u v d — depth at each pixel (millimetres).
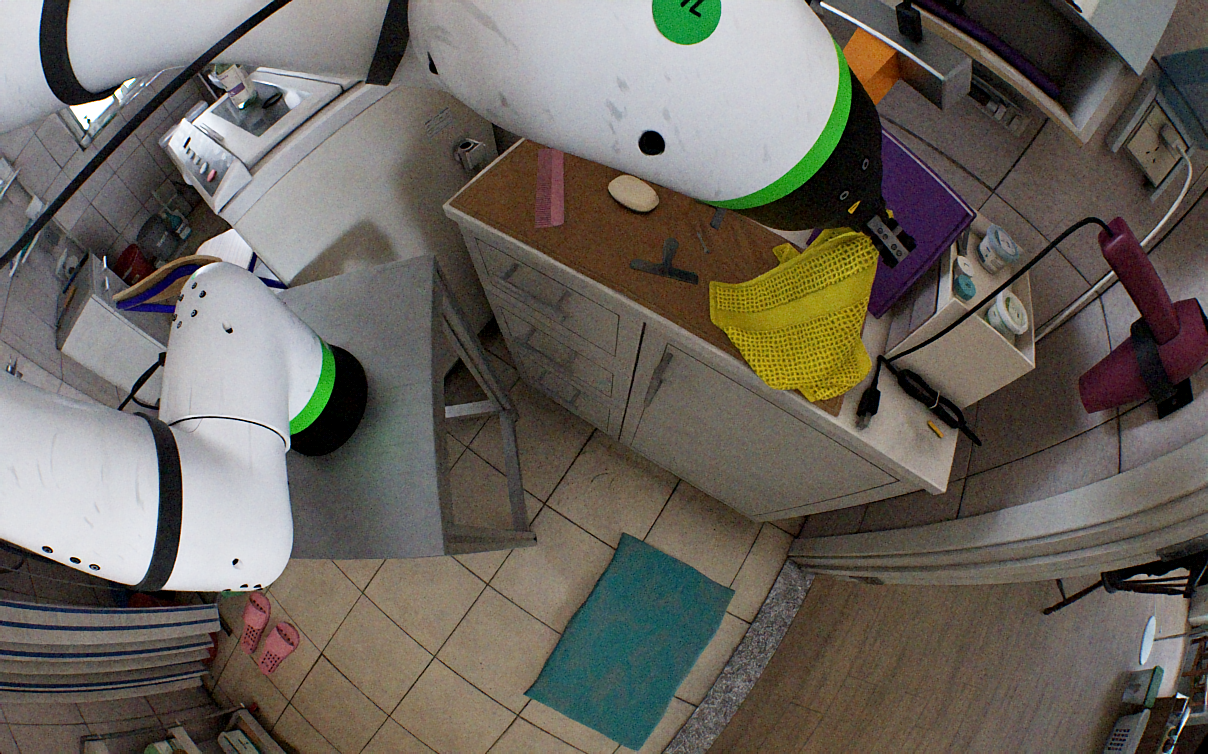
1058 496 282
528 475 1193
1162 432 137
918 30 114
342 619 957
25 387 65
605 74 83
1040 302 410
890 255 220
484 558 1080
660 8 71
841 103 117
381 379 493
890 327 484
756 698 875
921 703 773
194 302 252
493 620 998
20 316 405
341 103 489
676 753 804
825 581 1029
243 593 928
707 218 556
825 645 934
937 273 455
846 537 812
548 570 1070
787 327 444
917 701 780
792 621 981
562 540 1109
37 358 457
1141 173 156
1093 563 216
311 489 425
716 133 109
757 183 138
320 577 1011
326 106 488
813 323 409
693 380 583
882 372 454
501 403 1109
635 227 546
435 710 852
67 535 71
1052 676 633
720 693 892
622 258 523
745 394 527
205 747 465
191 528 160
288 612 941
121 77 77
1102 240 163
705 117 102
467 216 559
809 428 495
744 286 493
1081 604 758
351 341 517
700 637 967
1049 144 260
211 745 495
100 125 919
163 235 1534
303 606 959
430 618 988
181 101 1349
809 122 114
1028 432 406
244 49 112
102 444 112
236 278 286
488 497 1161
